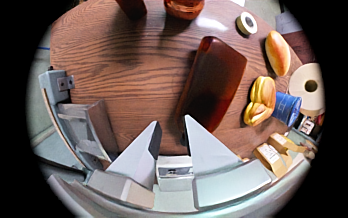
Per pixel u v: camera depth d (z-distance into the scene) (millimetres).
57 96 99
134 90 163
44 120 350
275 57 116
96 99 160
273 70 160
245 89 178
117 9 89
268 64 153
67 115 100
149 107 178
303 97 118
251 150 301
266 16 578
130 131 197
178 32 127
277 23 568
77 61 117
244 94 183
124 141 209
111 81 150
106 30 106
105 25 100
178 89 169
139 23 112
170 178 204
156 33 125
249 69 159
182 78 162
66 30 72
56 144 325
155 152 52
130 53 135
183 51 143
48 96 79
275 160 189
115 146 202
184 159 211
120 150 223
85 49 111
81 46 105
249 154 314
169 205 235
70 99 148
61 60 101
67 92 130
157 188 318
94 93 154
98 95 157
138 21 110
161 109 182
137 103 173
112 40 118
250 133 245
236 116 206
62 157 271
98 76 142
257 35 122
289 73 164
